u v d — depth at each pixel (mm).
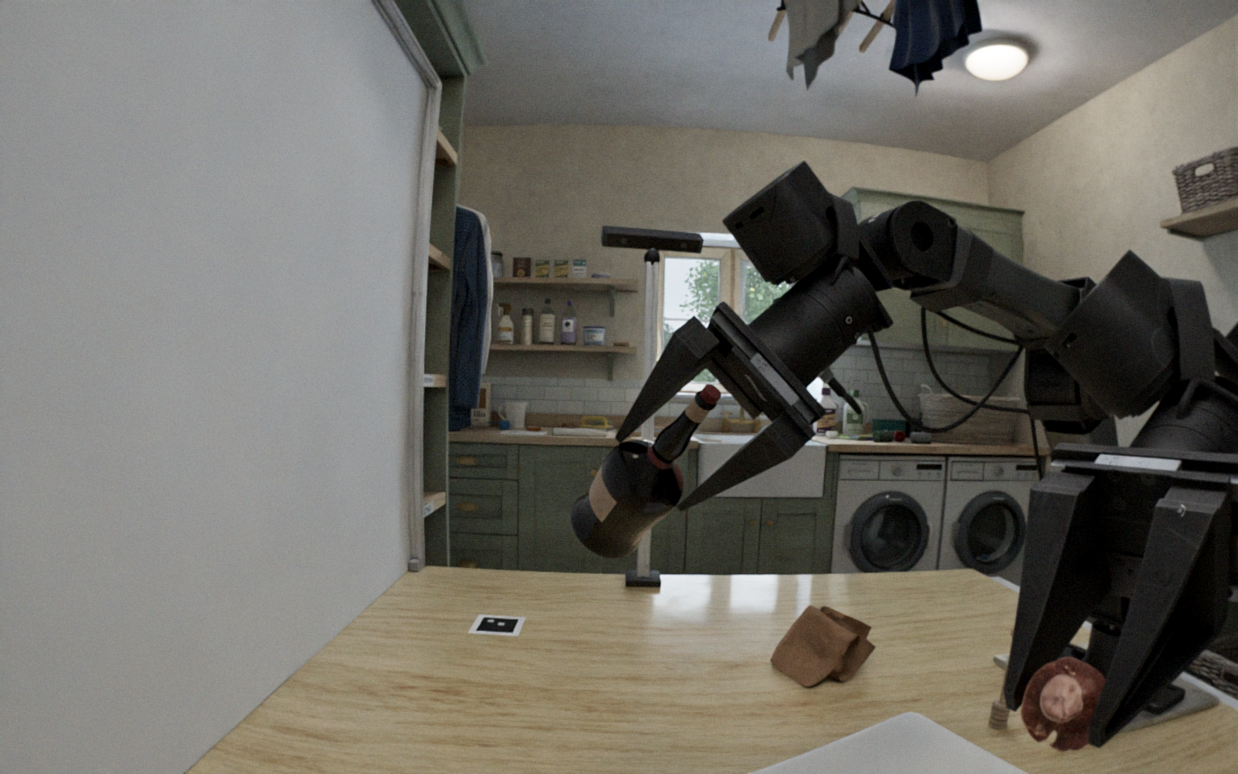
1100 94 2230
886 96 2711
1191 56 1609
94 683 312
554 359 3418
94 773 293
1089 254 2479
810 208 397
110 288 338
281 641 584
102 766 303
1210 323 224
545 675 663
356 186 744
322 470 697
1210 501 170
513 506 2844
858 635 653
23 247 255
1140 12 1551
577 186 3356
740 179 3356
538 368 3421
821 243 396
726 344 433
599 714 580
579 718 571
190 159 407
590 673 673
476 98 2964
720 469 405
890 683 634
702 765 492
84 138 289
